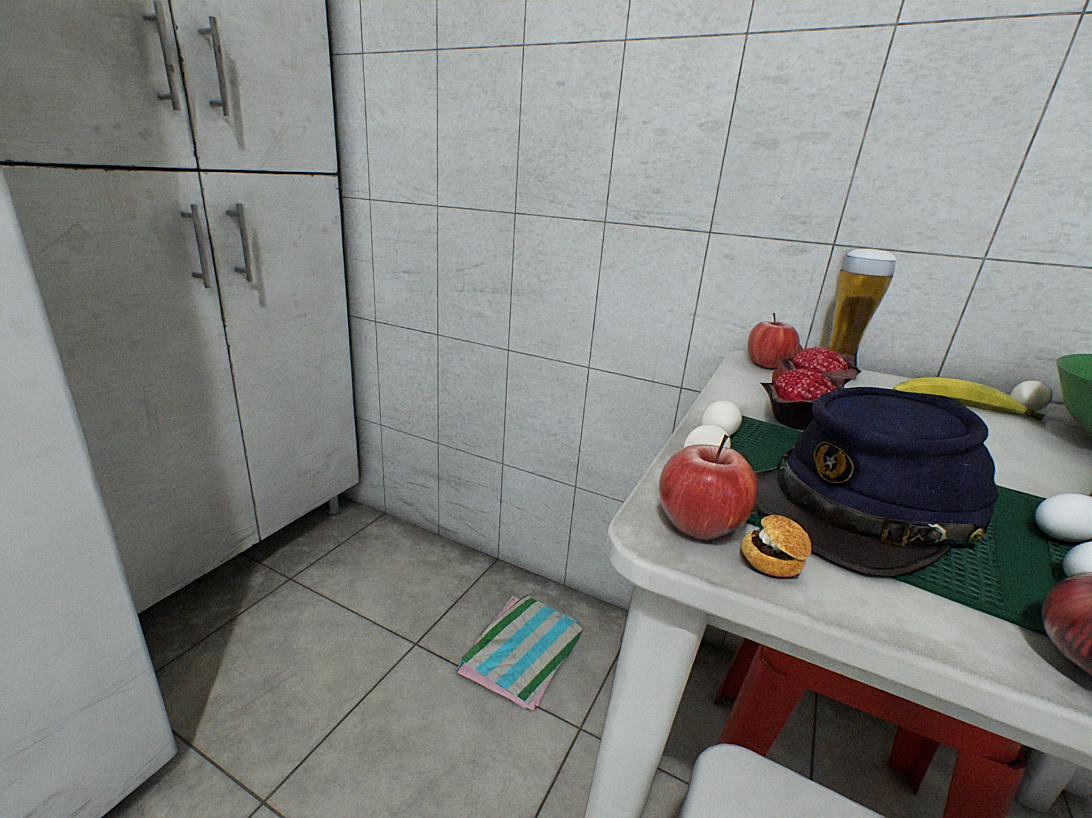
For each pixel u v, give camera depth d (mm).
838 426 457
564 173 1088
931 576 428
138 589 1131
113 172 917
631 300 1109
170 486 1137
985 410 778
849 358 786
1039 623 388
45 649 717
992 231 814
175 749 936
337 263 1382
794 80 866
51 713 744
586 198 1084
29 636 697
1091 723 323
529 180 1128
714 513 424
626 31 954
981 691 344
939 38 774
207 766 969
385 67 1198
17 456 640
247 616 1290
